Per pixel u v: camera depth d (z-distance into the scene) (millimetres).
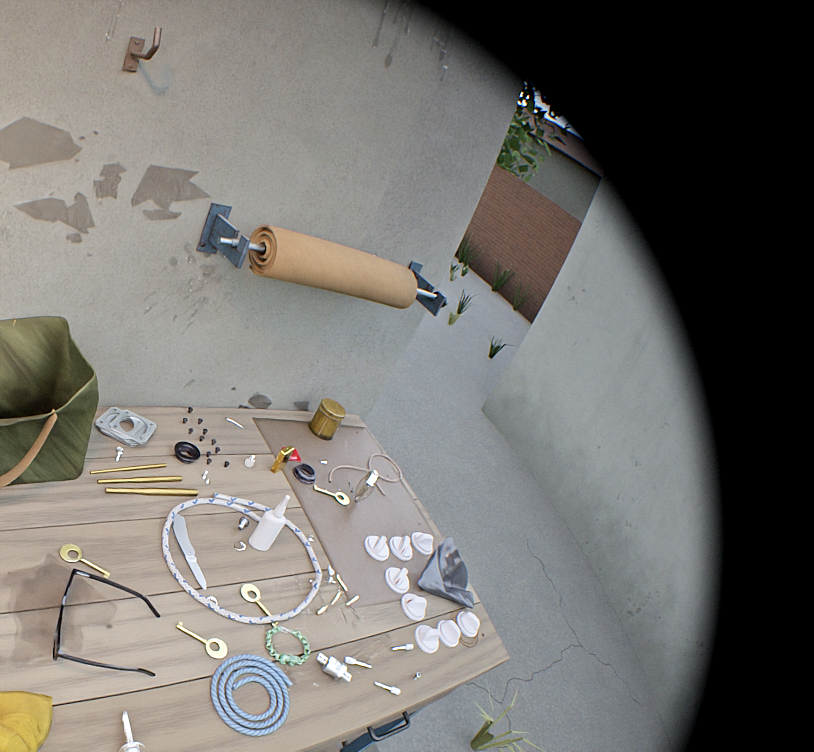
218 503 1034
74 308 964
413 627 952
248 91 673
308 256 829
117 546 930
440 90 657
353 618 936
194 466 1093
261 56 617
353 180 837
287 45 599
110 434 1085
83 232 842
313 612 926
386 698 842
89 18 536
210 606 879
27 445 938
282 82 661
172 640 839
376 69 632
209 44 595
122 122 696
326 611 934
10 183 743
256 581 944
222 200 845
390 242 968
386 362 1263
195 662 823
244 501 1047
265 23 563
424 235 960
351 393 1326
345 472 1197
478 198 881
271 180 823
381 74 640
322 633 902
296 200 864
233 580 935
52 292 926
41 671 767
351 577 996
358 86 665
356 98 687
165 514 997
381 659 891
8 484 962
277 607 918
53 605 837
